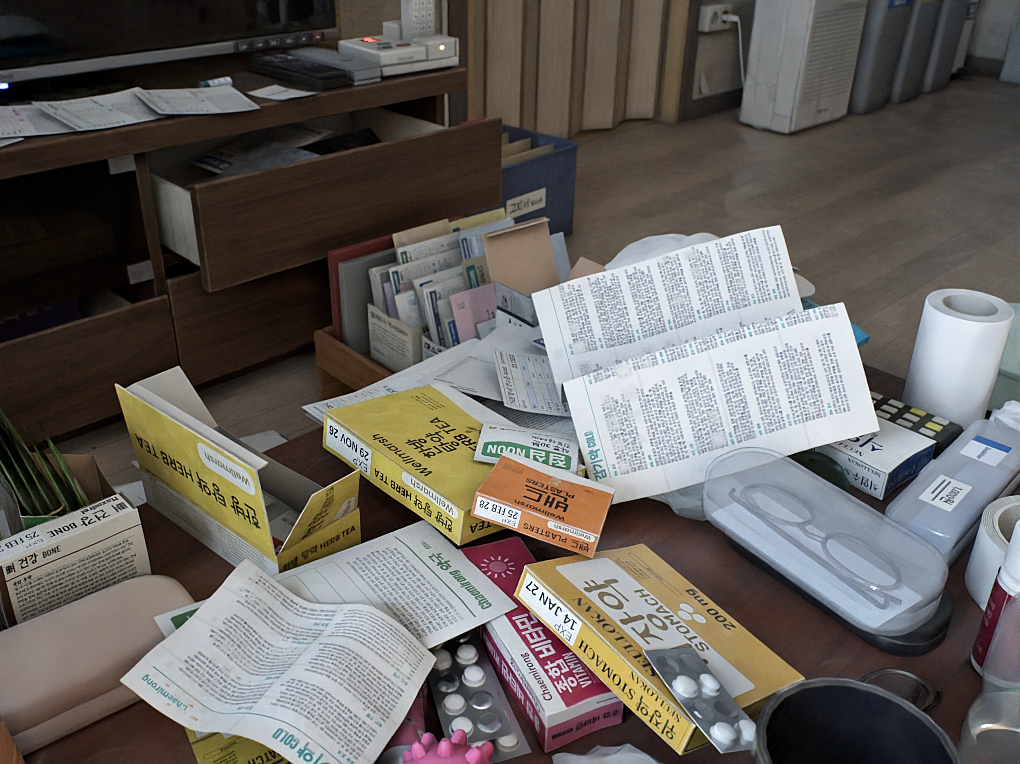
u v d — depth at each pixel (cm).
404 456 66.1
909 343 169.7
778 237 79.7
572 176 206.0
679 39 287.1
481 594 57.9
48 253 131.0
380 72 145.4
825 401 70.0
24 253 128.7
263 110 133.3
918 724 41.5
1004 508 64.1
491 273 119.1
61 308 147.2
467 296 130.7
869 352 166.4
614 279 79.2
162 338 137.3
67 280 129.9
